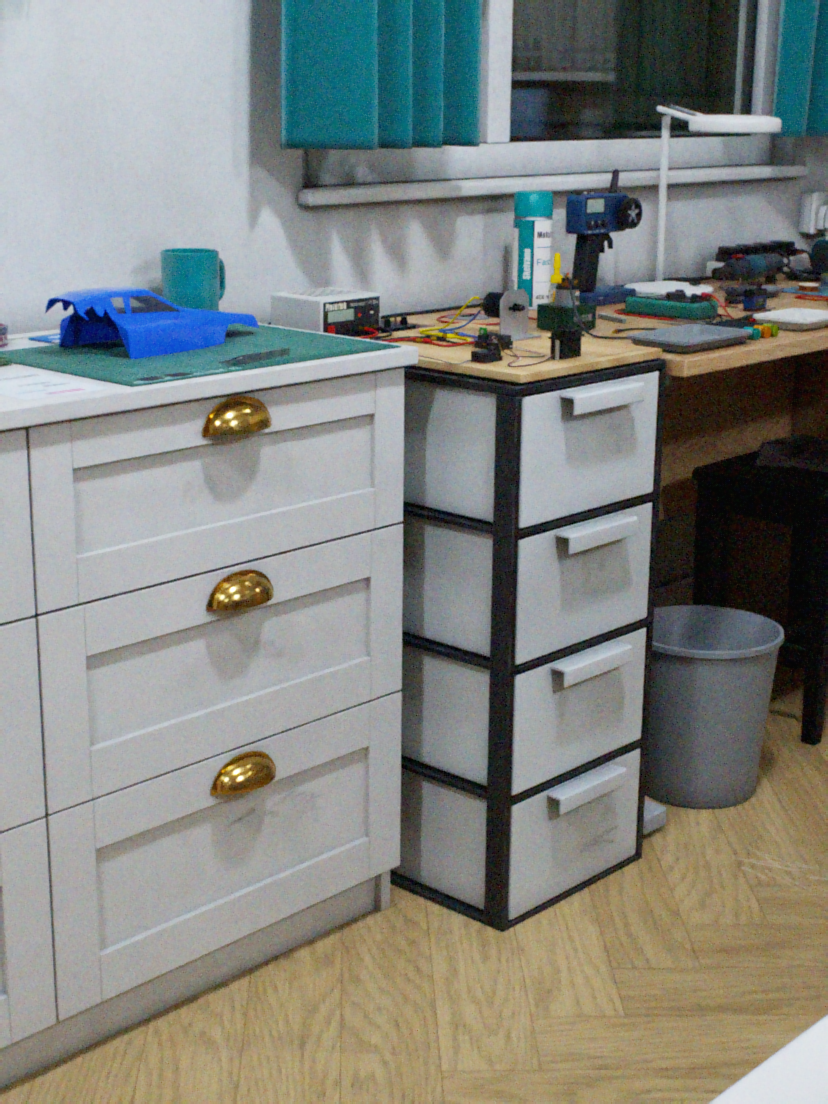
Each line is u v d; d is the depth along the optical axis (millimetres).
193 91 2361
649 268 3230
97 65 2238
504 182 2836
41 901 1873
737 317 2746
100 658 1879
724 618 2810
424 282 2779
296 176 2530
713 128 2716
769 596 3494
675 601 3493
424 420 2227
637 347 2318
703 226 3336
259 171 2476
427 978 2170
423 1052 2004
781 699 3172
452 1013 2089
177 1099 1906
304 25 2373
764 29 3460
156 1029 2046
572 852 2377
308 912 2250
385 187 2638
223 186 2432
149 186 2336
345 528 2116
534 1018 2080
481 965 2203
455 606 2253
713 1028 2062
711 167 3523
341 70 2366
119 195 2303
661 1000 2124
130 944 1983
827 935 2292
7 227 2184
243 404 1936
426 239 2763
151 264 2364
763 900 2388
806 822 2643
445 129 2589
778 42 3330
